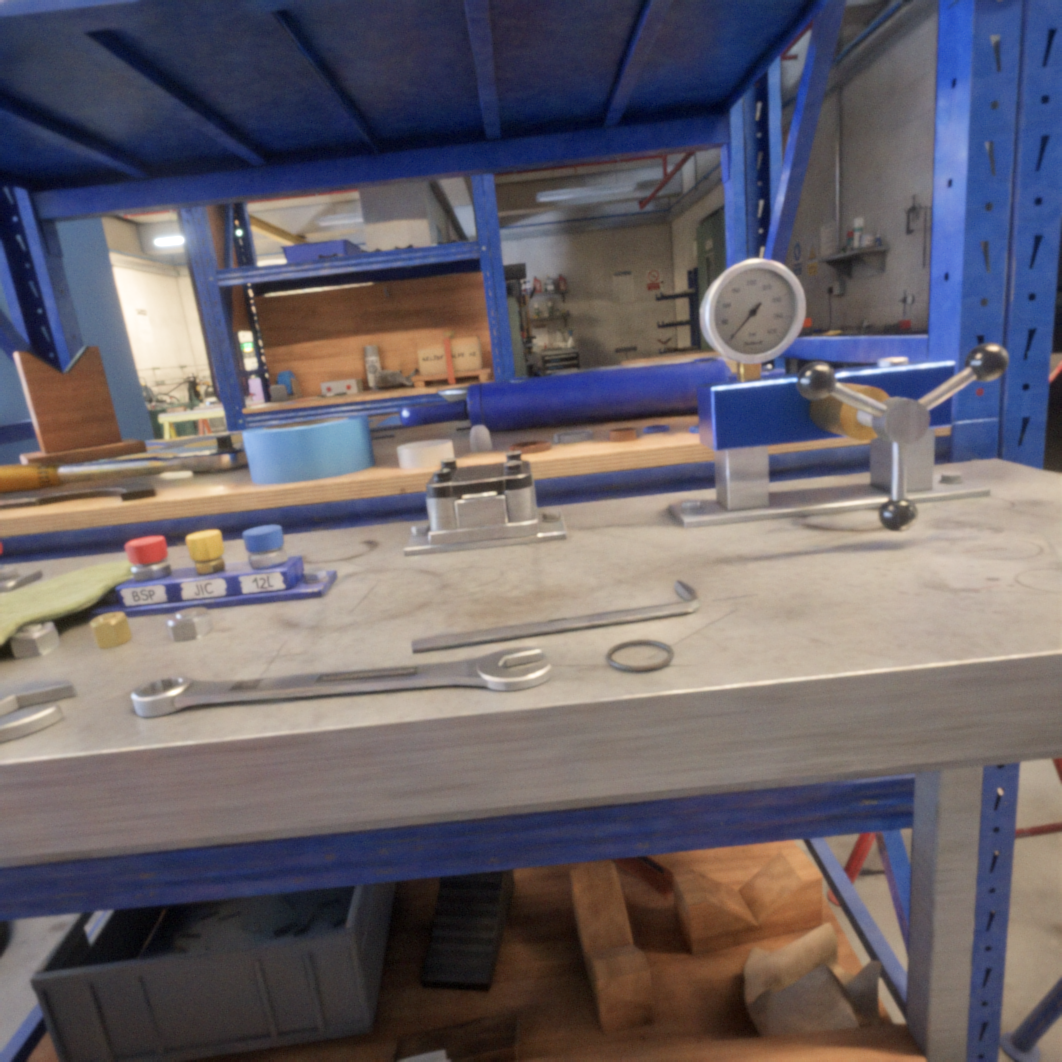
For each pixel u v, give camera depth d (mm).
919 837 682
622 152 1180
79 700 345
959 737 299
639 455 644
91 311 2873
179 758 295
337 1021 953
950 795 640
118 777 297
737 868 1183
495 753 297
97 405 1060
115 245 8982
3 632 400
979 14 559
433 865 748
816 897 1037
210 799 300
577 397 838
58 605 449
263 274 2840
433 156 1177
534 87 1003
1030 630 311
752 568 425
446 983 1015
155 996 923
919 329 3987
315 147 1169
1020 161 586
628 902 1137
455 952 1047
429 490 523
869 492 544
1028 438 643
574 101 1081
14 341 1146
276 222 9554
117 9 557
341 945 914
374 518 655
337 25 754
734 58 976
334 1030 947
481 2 702
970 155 584
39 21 562
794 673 296
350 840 737
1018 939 1183
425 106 1032
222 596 460
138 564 459
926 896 681
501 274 2854
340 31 769
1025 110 576
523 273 5551
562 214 10377
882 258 4591
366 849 743
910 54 4072
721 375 817
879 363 524
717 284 489
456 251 2830
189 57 791
